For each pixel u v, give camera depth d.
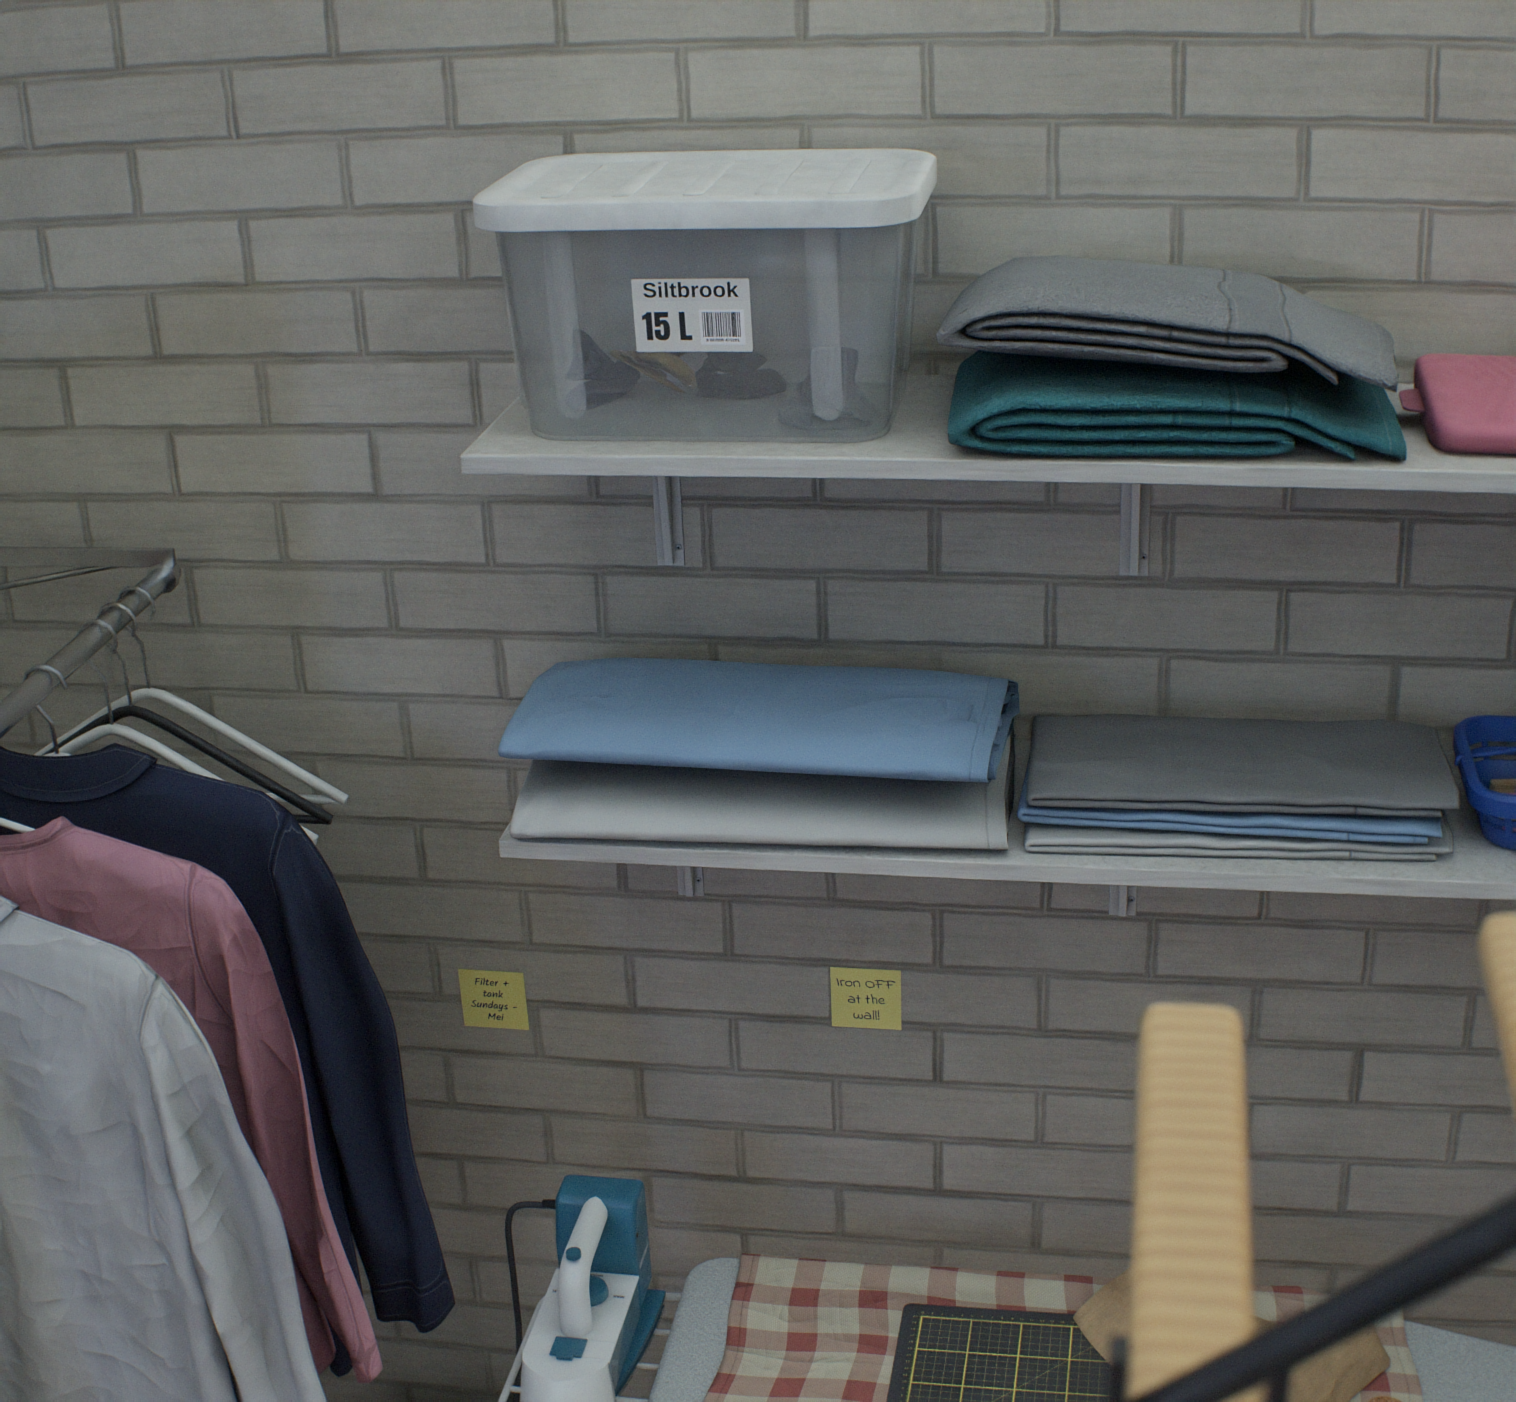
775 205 1.744
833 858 1.974
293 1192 1.998
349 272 2.108
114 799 2.006
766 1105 2.431
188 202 2.107
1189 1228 0.449
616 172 1.921
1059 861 1.943
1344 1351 1.987
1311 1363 1.954
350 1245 2.185
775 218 1.748
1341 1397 1.977
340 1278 2.003
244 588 2.277
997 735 2.004
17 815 2.024
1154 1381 0.406
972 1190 2.430
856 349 2.008
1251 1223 2.382
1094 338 1.742
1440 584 2.037
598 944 2.382
